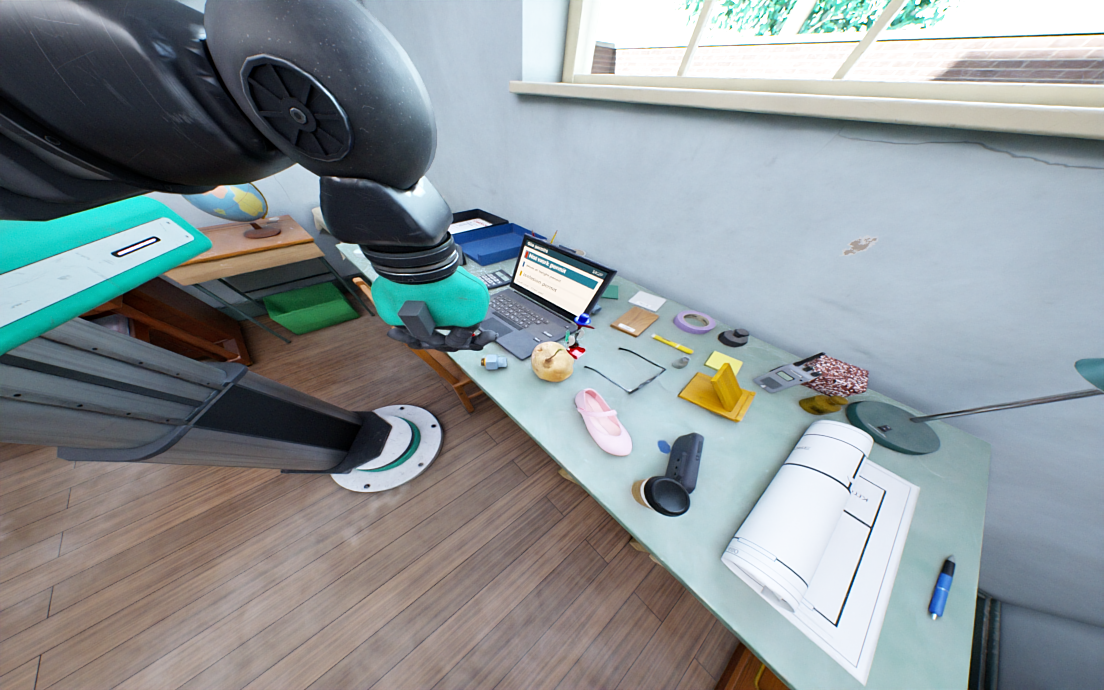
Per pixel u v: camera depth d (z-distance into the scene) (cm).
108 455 47.4
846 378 57.9
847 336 62.9
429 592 83.9
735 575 37.9
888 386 63.5
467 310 20.1
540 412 55.5
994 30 256.8
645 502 38.1
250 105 8.7
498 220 123.1
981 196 40.0
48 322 24.5
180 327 129.4
